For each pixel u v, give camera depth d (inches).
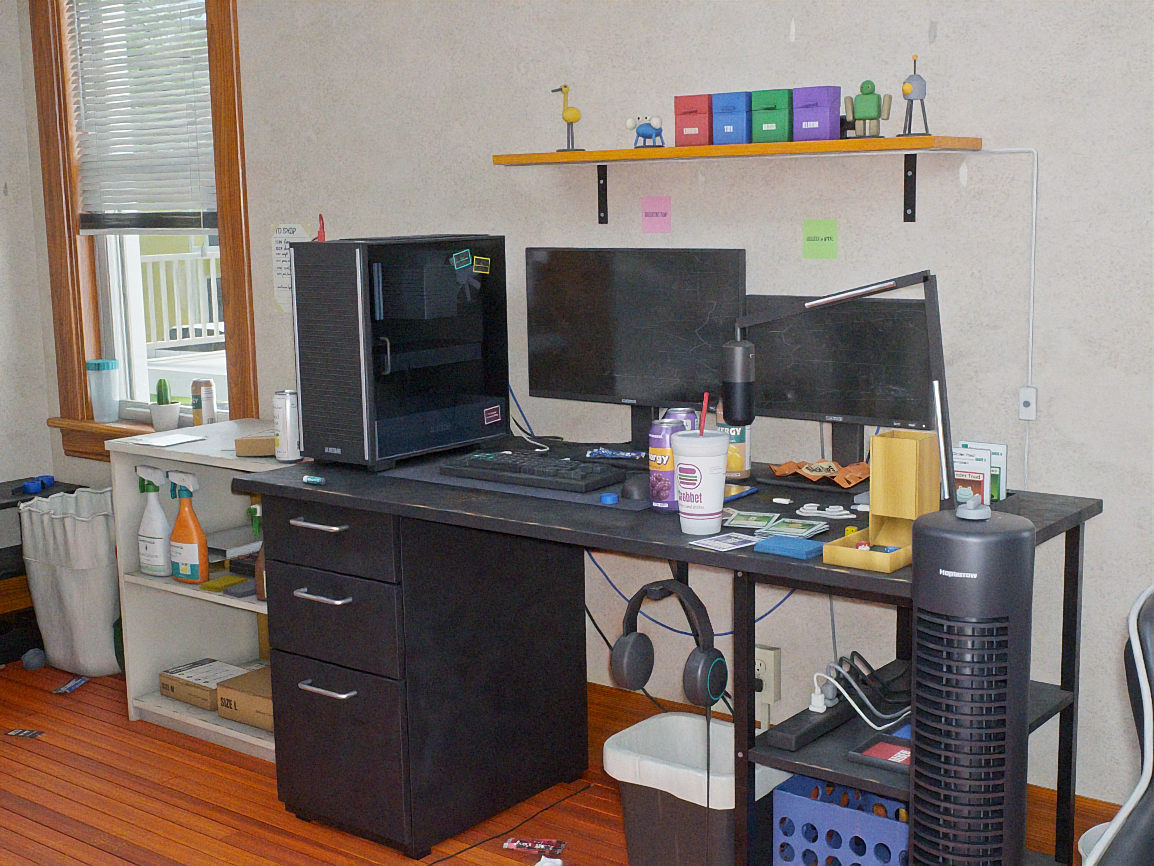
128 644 148.74
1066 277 104.14
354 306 116.76
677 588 95.12
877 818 91.06
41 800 130.59
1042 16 102.66
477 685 120.33
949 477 85.22
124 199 170.64
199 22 158.37
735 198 119.76
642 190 125.23
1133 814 52.44
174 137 163.71
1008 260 106.54
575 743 131.28
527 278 126.72
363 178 145.33
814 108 107.72
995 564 68.19
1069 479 106.01
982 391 109.12
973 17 105.66
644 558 130.50
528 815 125.28
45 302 181.88
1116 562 104.76
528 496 108.39
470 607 118.87
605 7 124.97
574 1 126.85
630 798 104.36
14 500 168.09
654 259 118.37
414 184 141.25
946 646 69.57
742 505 103.83
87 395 179.13
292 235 152.67
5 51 176.37
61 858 118.77
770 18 115.58
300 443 122.91
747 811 94.36
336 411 119.77
